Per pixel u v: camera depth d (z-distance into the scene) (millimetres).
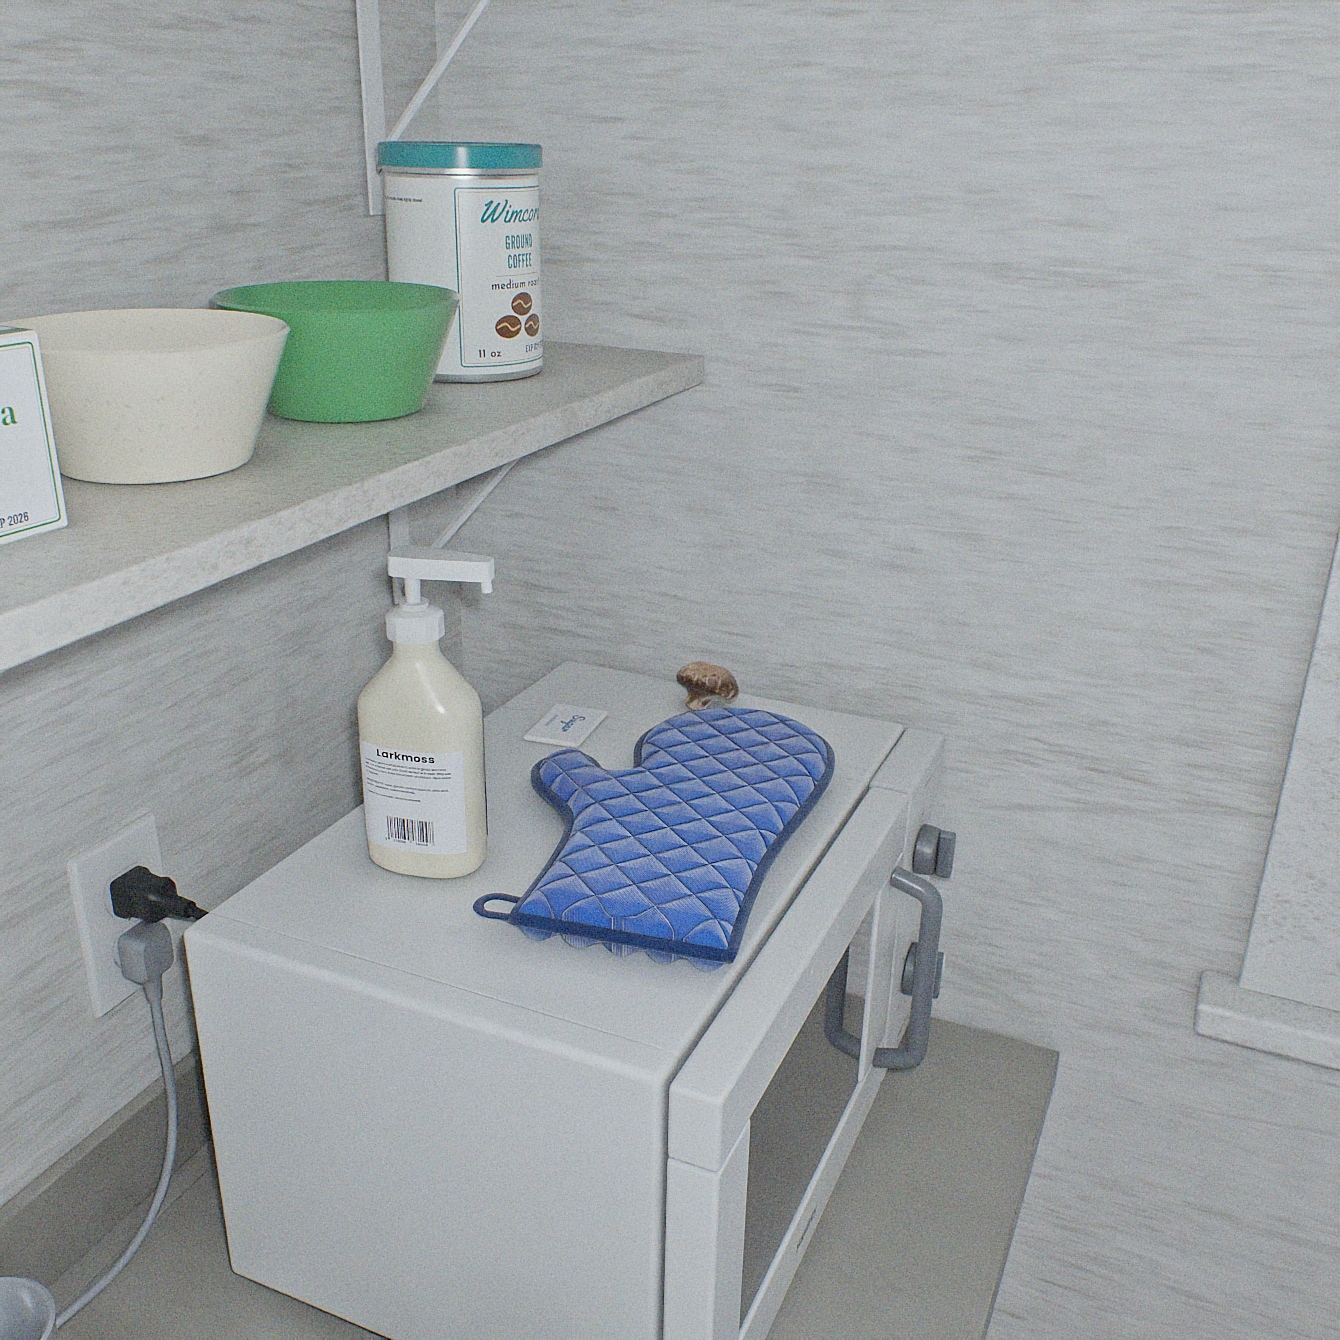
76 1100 832
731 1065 629
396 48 938
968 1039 1059
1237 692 906
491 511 1101
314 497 591
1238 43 777
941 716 1001
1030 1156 941
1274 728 905
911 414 931
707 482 1013
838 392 947
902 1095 997
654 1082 619
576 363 923
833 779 899
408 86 957
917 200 880
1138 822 967
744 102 903
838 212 903
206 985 727
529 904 706
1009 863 1021
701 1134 617
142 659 818
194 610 852
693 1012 662
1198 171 808
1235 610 888
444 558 709
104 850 809
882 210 891
